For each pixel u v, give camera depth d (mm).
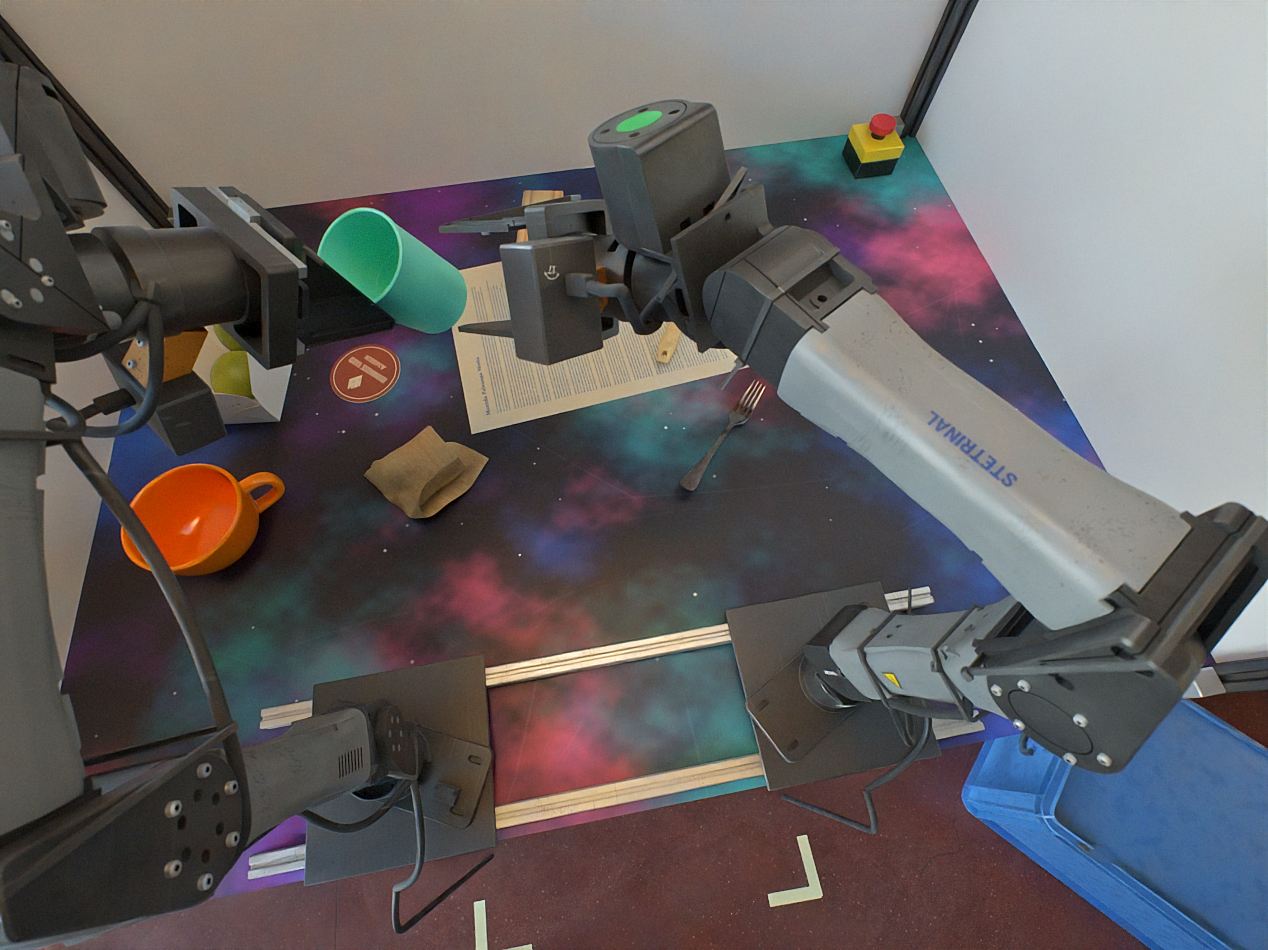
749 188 331
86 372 777
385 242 482
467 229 422
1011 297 891
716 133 316
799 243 309
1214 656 675
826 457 788
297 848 587
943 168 995
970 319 883
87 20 722
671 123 305
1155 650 214
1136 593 226
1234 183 580
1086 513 243
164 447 800
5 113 259
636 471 781
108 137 846
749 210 334
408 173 977
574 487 772
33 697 220
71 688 671
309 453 795
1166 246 654
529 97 900
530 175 1020
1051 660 256
